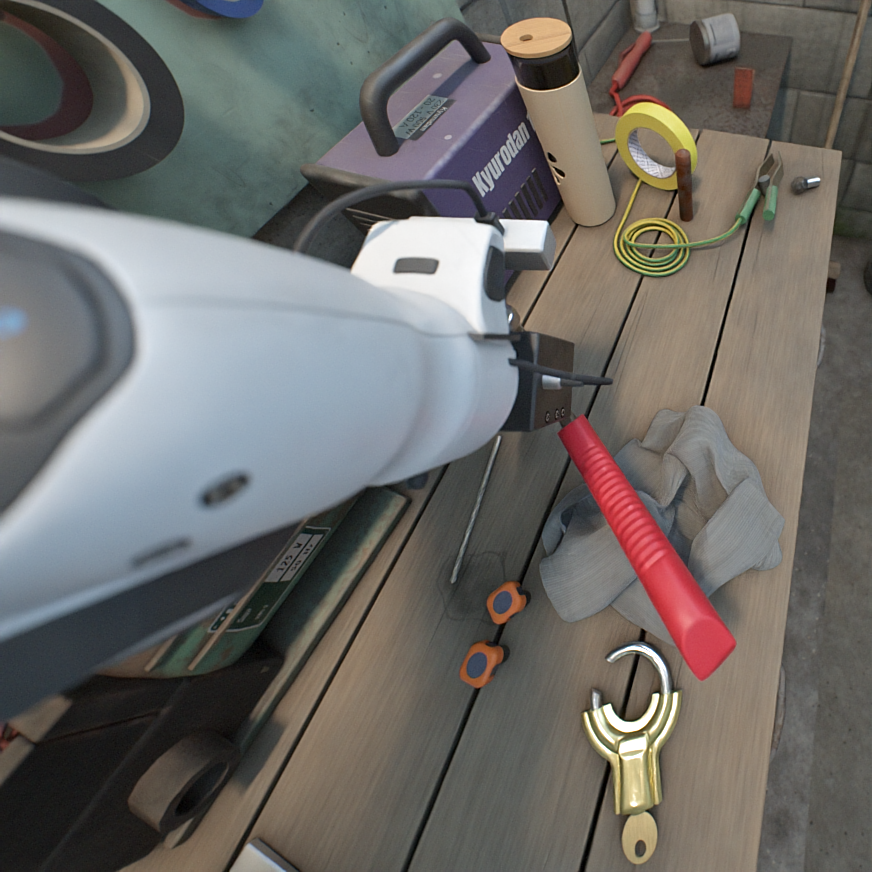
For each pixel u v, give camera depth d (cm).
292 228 46.9
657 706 32.5
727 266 56.2
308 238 18.9
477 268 21.4
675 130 54.1
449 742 32.4
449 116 42.9
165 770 26.8
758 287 54.4
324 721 33.0
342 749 32.2
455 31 43.1
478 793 31.0
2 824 21.2
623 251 56.8
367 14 46.5
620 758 30.8
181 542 9.2
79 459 7.1
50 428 7.0
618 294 53.9
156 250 8.9
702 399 47.4
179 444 8.2
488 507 41.0
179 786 26.4
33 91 27.4
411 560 38.7
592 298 53.6
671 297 53.7
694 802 30.7
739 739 32.4
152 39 31.8
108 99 28.6
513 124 47.4
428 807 30.9
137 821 27.0
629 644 34.5
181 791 26.4
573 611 32.6
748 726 32.8
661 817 30.3
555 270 55.9
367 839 29.8
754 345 50.1
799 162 66.9
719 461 37.5
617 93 91.0
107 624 10.5
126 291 8.0
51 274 7.5
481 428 20.5
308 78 42.3
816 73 120.6
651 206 62.0
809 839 86.4
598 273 55.6
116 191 31.6
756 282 54.8
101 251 8.1
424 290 20.6
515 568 38.3
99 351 7.5
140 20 31.1
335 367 11.3
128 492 7.7
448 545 39.3
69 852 24.2
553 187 58.0
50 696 10.5
